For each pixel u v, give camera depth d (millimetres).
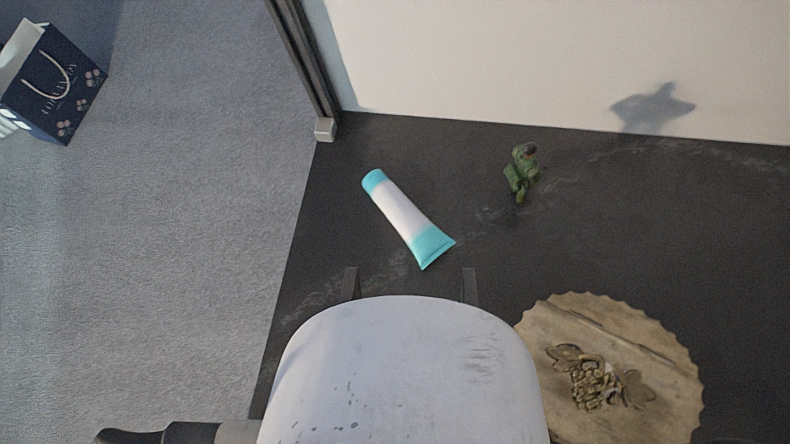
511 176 427
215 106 1687
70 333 1473
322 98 480
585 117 468
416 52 425
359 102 512
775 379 392
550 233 456
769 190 443
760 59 365
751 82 389
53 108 1631
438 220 475
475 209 474
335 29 415
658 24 352
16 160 1722
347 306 139
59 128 1669
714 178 453
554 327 346
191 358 1398
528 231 459
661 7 338
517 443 109
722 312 414
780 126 432
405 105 502
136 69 1790
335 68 465
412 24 394
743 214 439
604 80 416
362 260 471
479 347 125
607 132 482
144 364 1410
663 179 459
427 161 498
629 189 460
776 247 425
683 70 389
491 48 404
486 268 453
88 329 1470
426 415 108
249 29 1783
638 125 466
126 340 1442
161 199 1590
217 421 1329
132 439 133
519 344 136
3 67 1564
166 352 1414
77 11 1932
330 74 476
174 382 1381
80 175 1664
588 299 350
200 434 131
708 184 452
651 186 458
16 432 1393
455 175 488
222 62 1748
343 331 130
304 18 402
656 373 328
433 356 120
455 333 127
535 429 116
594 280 436
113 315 1475
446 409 109
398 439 103
